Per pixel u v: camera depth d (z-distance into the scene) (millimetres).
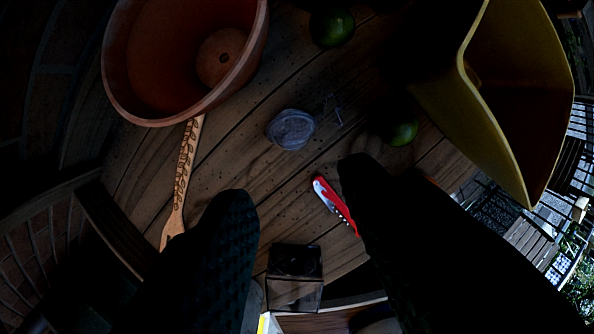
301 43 221
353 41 218
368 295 429
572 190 430
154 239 309
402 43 215
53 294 203
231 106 244
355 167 53
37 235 164
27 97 66
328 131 252
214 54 217
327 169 266
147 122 113
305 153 260
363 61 225
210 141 256
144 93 137
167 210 288
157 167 268
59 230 261
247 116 248
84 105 158
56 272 295
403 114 192
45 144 133
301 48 223
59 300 202
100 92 173
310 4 181
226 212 50
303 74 232
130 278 496
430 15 198
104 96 186
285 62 228
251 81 235
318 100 241
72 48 100
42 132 118
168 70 175
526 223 661
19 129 68
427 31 207
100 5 94
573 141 477
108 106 209
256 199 279
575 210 333
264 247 303
